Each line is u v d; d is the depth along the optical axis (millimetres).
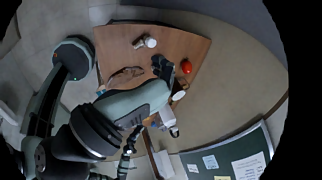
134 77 373
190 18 417
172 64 119
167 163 910
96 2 504
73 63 684
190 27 450
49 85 421
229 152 220
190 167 514
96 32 211
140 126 549
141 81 425
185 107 664
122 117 75
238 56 210
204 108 466
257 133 99
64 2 341
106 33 224
